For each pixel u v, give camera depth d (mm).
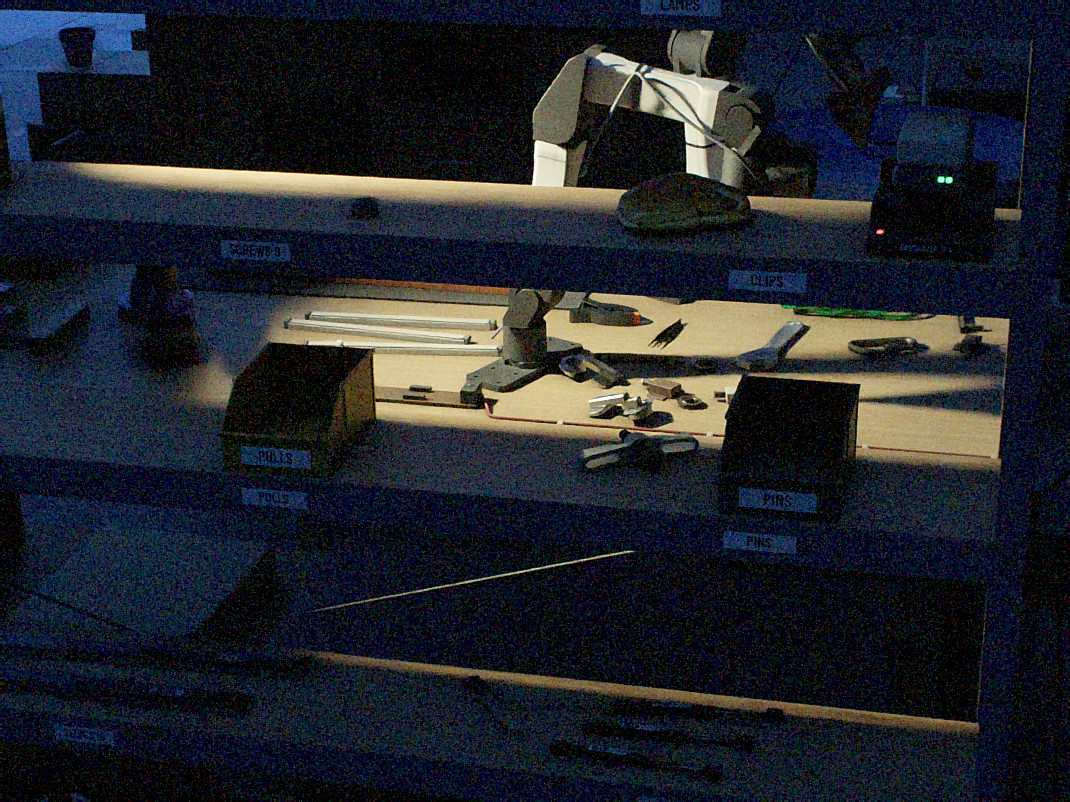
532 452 2375
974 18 1917
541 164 2553
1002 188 3655
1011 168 3731
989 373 2651
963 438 2442
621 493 2258
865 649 3095
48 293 3047
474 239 2140
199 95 4915
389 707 2537
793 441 2350
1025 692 3532
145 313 2897
